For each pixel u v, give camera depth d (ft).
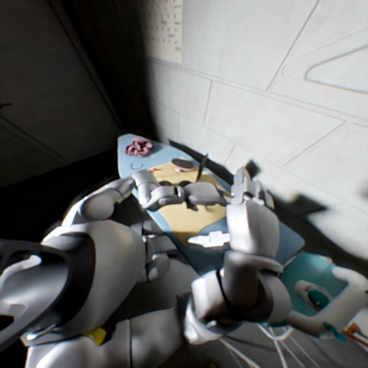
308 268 1.144
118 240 0.877
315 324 0.810
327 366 2.531
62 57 3.338
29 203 4.899
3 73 3.099
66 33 3.098
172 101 2.167
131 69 2.490
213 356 2.650
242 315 0.381
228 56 1.150
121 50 2.349
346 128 0.896
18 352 2.771
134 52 2.095
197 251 1.365
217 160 2.276
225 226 1.505
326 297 0.979
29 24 2.759
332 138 0.981
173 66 1.691
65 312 0.559
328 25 0.705
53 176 5.646
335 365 2.534
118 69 2.899
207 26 1.125
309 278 1.080
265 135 1.353
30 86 3.473
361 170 0.974
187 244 1.405
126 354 0.548
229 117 1.540
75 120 4.645
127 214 4.506
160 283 3.368
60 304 0.560
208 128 1.941
